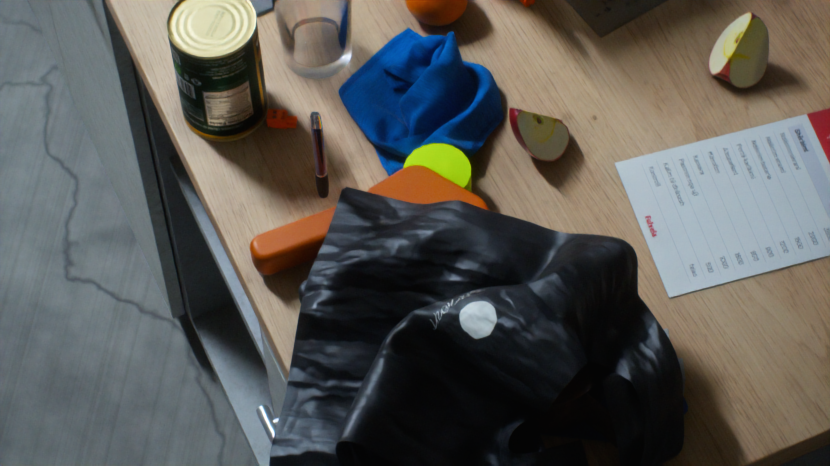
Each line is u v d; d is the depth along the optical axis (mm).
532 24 2268
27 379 3117
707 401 2040
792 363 2058
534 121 2152
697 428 2027
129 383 3109
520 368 1936
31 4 3326
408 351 1976
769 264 2112
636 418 1973
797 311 2086
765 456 2011
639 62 2239
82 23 2795
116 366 3123
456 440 1975
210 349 3019
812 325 2078
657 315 2089
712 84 2223
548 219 2147
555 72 2236
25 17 3445
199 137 2208
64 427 3076
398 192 2112
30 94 3370
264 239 2099
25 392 3106
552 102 2217
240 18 2127
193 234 2903
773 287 2100
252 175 2183
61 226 3246
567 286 1961
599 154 2184
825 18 2261
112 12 2312
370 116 2197
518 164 2180
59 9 2987
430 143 2158
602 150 2186
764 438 2019
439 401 1978
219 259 2684
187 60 2114
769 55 2239
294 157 2193
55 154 3312
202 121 2185
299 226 2105
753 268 2110
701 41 2250
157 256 2957
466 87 2207
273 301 2109
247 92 2161
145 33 2277
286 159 2192
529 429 1979
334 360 2050
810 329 2076
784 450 2015
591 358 1985
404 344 1975
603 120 2204
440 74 2176
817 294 2095
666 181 2164
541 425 2014
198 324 3039
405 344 1976
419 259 2057
